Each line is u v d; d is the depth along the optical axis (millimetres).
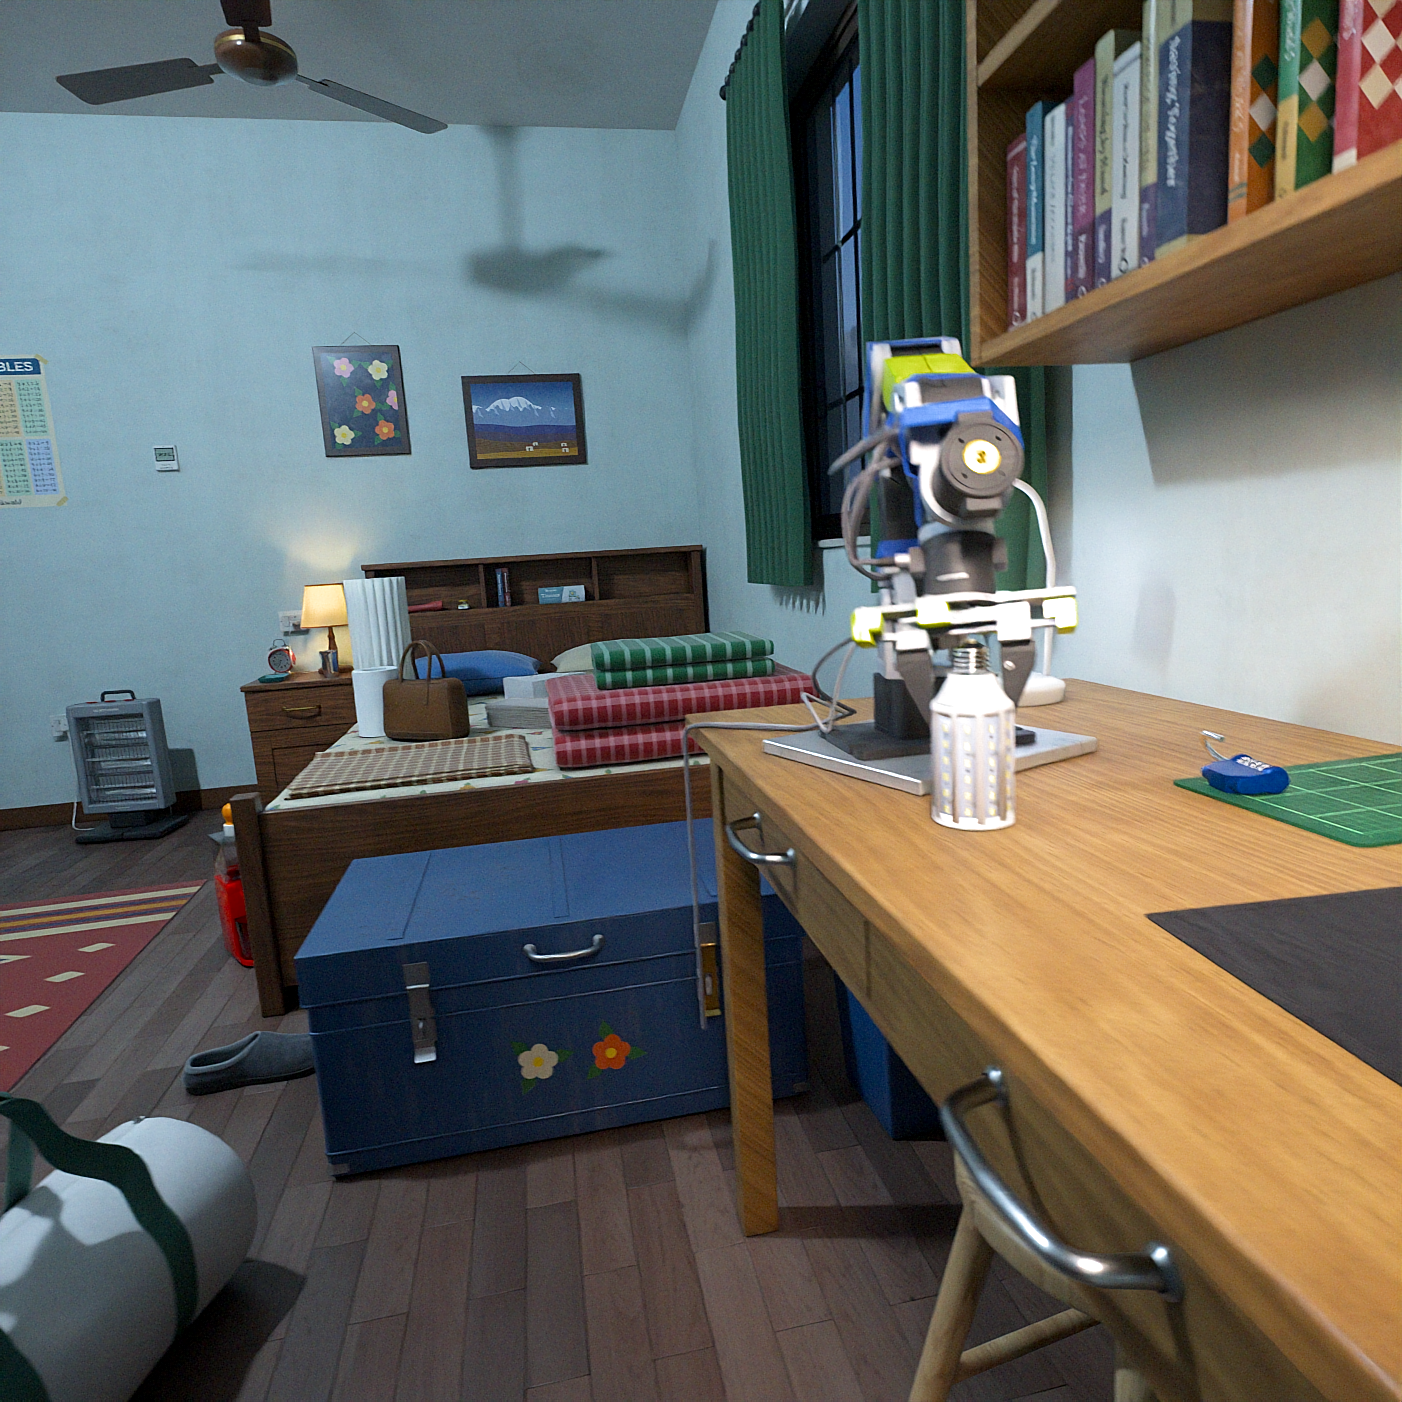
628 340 3894
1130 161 842
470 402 3787
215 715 3785
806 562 2399
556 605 3856
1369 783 695
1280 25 701
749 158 2450
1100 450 1218
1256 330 947
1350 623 869
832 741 895
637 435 3959
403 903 1538
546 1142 1483
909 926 497
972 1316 793
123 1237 1035
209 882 2883
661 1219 1294
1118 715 1019
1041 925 486
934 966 464
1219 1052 359
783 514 2405
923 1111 1432
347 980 1370
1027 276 1027
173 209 3491
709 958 1475
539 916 1450
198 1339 1138
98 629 3651
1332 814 628
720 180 3120
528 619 3842
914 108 1477
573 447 3895
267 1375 1080
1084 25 922
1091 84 885
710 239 3347
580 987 1449
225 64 2453
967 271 1332
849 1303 1131
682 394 3972
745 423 2702
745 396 2690
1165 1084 341
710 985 1464
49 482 3540
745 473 2787
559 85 3394
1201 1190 285
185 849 3261
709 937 1474
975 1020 423
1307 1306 243
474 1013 1420
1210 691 1058
